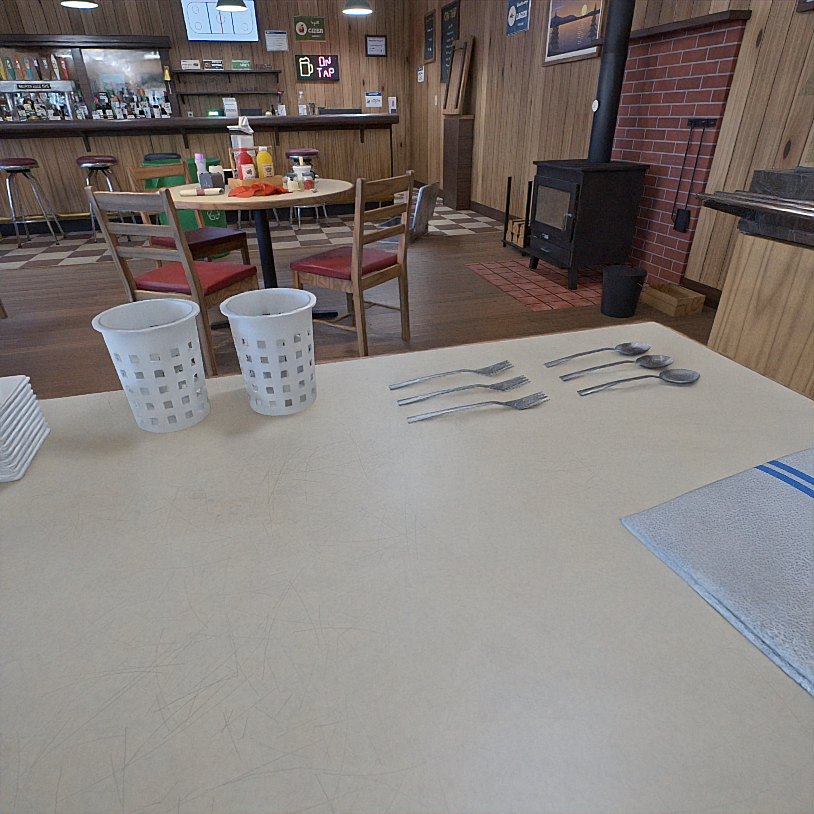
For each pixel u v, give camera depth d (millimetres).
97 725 332
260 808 291
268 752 317
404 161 8815
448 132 6527
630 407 675
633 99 3615
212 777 305
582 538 470
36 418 619
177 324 585
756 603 395
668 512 489
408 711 337
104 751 319
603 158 3488
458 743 319
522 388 726
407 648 376
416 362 808
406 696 345
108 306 3502
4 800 297
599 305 3345
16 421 568
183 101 7546
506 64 5282
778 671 356
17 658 375
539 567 441
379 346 2818
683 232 3330
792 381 2013
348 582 430
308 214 6434
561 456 582
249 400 685
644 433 620
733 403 679
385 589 423
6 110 7033
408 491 533
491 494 526
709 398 692
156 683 356
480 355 827
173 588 428
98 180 5704
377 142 6277
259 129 5873
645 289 3140
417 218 4886
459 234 5358
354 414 671
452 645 378
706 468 558
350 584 429
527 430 630
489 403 668
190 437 630
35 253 4941
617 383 712
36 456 600
